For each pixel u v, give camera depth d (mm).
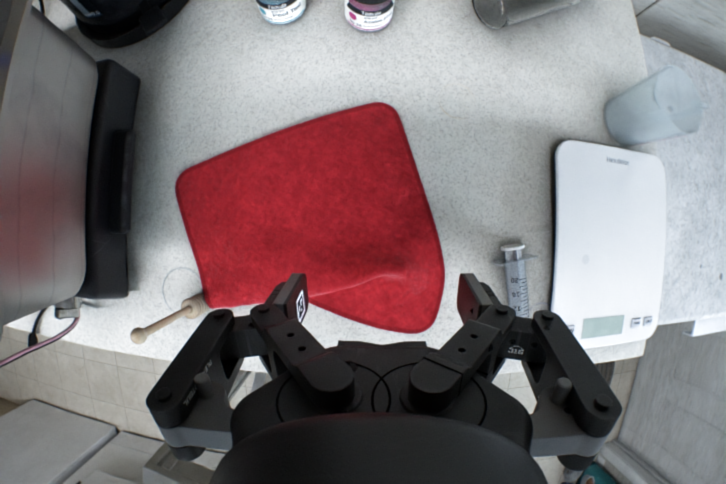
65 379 1224
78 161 193
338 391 74
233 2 278
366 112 283
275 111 285
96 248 232
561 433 68
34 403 1177
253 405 78
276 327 105
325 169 285
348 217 288
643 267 274
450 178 289
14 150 130
